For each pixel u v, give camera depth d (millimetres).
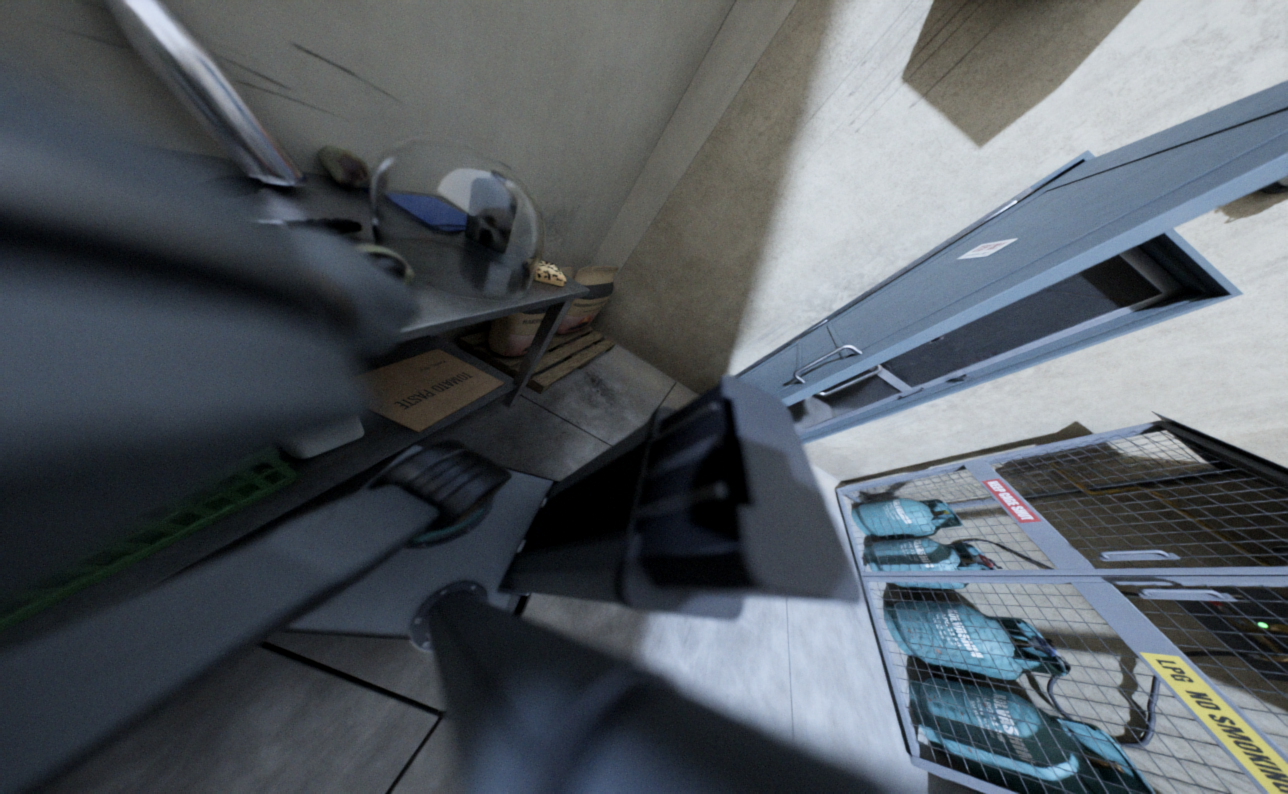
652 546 198
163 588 160
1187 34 769
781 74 1027
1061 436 1588
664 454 271
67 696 122
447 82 573
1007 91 911
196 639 152
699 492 184
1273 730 874
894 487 2247
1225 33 754
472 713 97
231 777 469
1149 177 586
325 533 224
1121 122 887
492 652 127
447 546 440
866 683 1175
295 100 453
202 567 176
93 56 325
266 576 188
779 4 931
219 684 517
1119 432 1296
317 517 230
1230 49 765
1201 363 1206
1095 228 552
